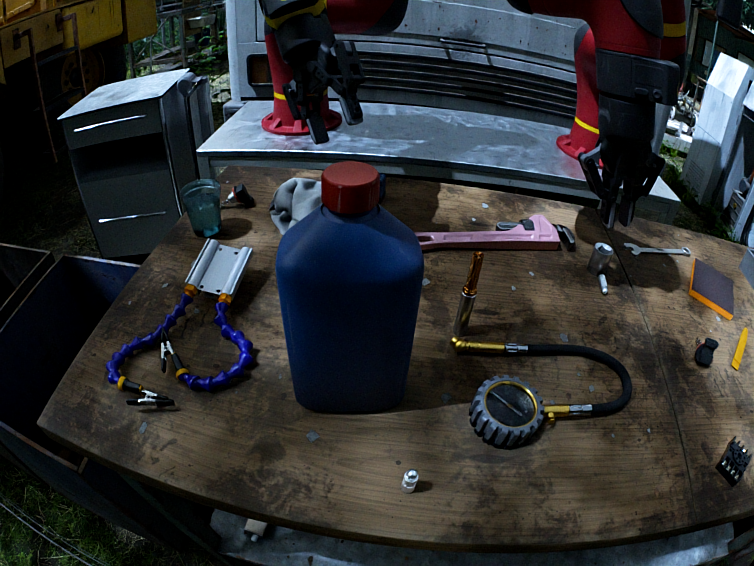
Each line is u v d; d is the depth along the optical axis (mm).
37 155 3173
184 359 443
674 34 540
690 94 8321
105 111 1193
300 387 377
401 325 327
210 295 505
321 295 299
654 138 1634
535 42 1501
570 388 426
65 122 1172
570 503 322
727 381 414
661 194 875
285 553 747
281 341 471
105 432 358
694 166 2679
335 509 327
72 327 1045
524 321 506
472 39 1554
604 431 380
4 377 752
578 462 356
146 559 892
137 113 1230
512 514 320
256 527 763
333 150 912
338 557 748
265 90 1850
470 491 340
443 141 980
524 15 1436
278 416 397
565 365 452
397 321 322
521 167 896
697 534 681
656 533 283
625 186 473
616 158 433
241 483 339
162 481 330
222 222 651
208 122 1501
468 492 340
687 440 357
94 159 1461
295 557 742
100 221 1441
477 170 901
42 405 899
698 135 2579
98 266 978
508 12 1442
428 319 505
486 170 897
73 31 1916
